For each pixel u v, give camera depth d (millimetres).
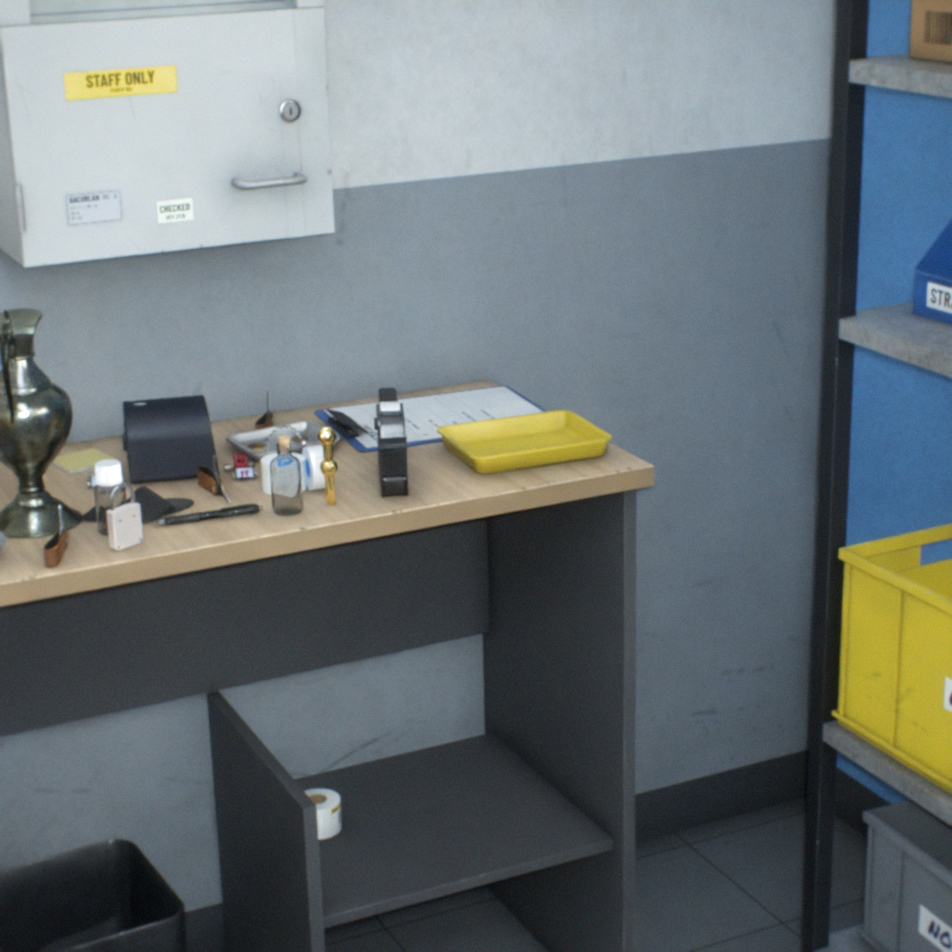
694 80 3032
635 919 3183
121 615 2805
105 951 2564
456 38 2831
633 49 2967
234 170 2554
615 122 2990
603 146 2993
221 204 2560
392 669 3094
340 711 3073
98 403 2745
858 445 3256
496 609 3063
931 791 2506
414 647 3046
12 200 2466
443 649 3127
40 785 2876
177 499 2480
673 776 3422
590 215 3017
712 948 3093
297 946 2675
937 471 3071
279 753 3045
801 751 3541
